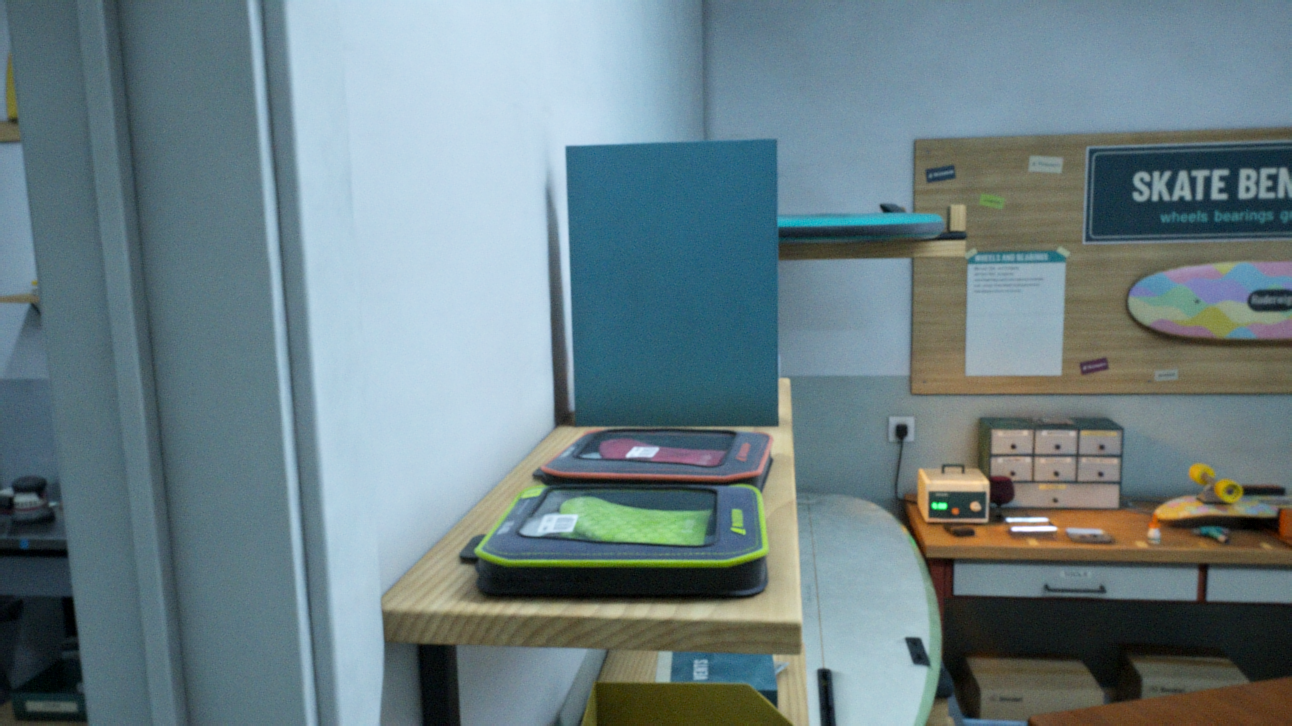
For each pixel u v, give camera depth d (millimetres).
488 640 594
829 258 1879
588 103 1316
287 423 507
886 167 3252
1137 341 3223
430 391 719
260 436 506
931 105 3206
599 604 599
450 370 763
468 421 806
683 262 1062
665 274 1066
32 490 3260
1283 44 3051
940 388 3324
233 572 519
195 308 500
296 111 493
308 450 516
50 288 508
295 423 515
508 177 928
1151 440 3277
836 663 1930
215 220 491
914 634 2038
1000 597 2921
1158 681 3002
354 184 593
